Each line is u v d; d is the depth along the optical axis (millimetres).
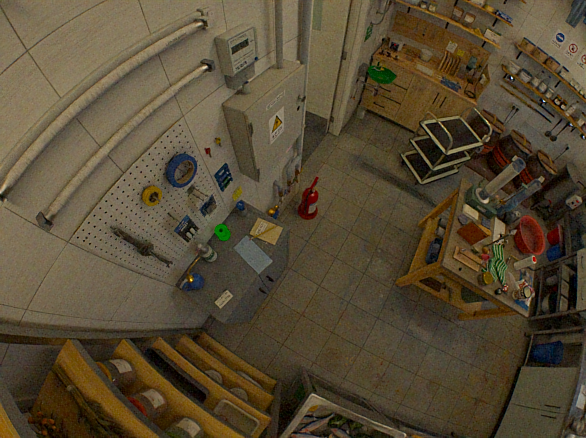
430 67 2167
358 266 2045
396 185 2439
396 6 1965
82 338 520
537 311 1582
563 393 750
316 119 2642
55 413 336
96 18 268
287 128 1083
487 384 1444
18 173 249
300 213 2231
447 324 1768
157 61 458
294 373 1636
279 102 880
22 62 193
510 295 1122
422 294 1911
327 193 2382
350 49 1732
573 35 864
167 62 484
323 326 1814
